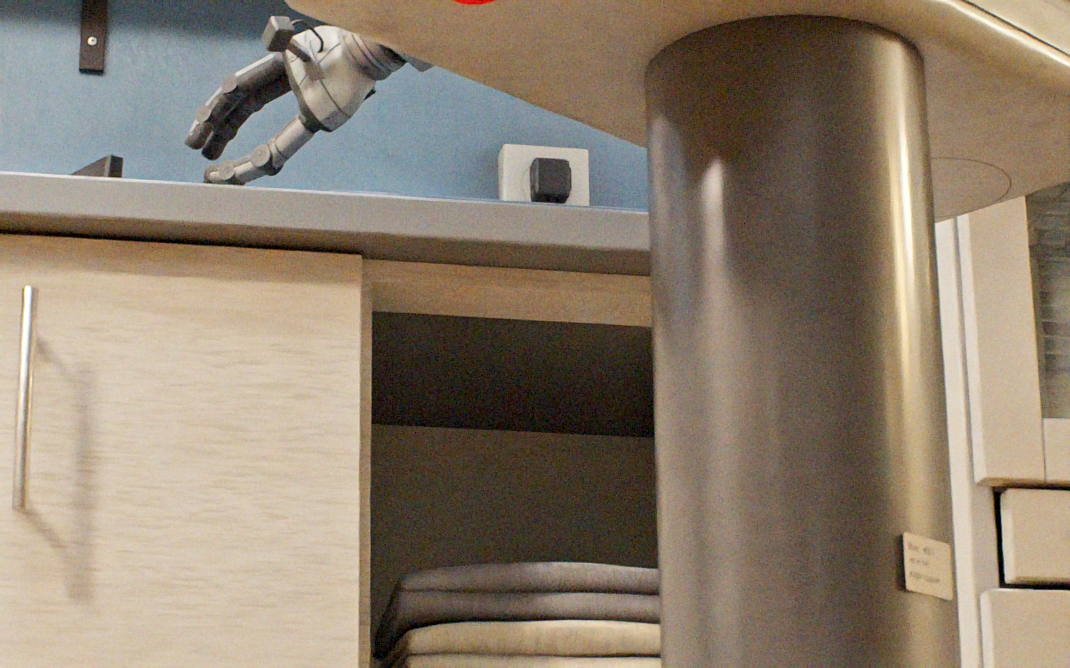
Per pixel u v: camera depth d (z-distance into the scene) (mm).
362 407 2073
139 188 2039
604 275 2148
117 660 1952
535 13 1565
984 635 1955
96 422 2005
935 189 1829
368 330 2093
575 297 2149
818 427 1489
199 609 1976
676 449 1533
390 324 2259
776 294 1517
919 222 1567
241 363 2043
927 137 1609
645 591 2166
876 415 1499
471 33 1589
